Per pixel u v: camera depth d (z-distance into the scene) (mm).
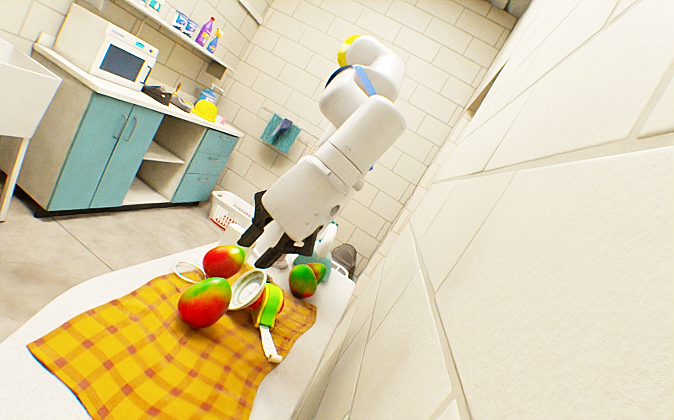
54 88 1451
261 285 586
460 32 3089
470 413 209
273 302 608
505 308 251
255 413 421
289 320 685
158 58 2597
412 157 3250
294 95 3458
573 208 239
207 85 3337
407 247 1074
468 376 240
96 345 376
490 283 307
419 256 777
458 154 1272
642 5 313
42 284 1410
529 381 174
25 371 299
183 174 2822
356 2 3279
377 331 688
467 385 234
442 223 740
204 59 3077
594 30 436
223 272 629
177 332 476
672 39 224
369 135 455
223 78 3501
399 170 3280
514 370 193
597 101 304
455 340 303
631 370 120
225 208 3167
